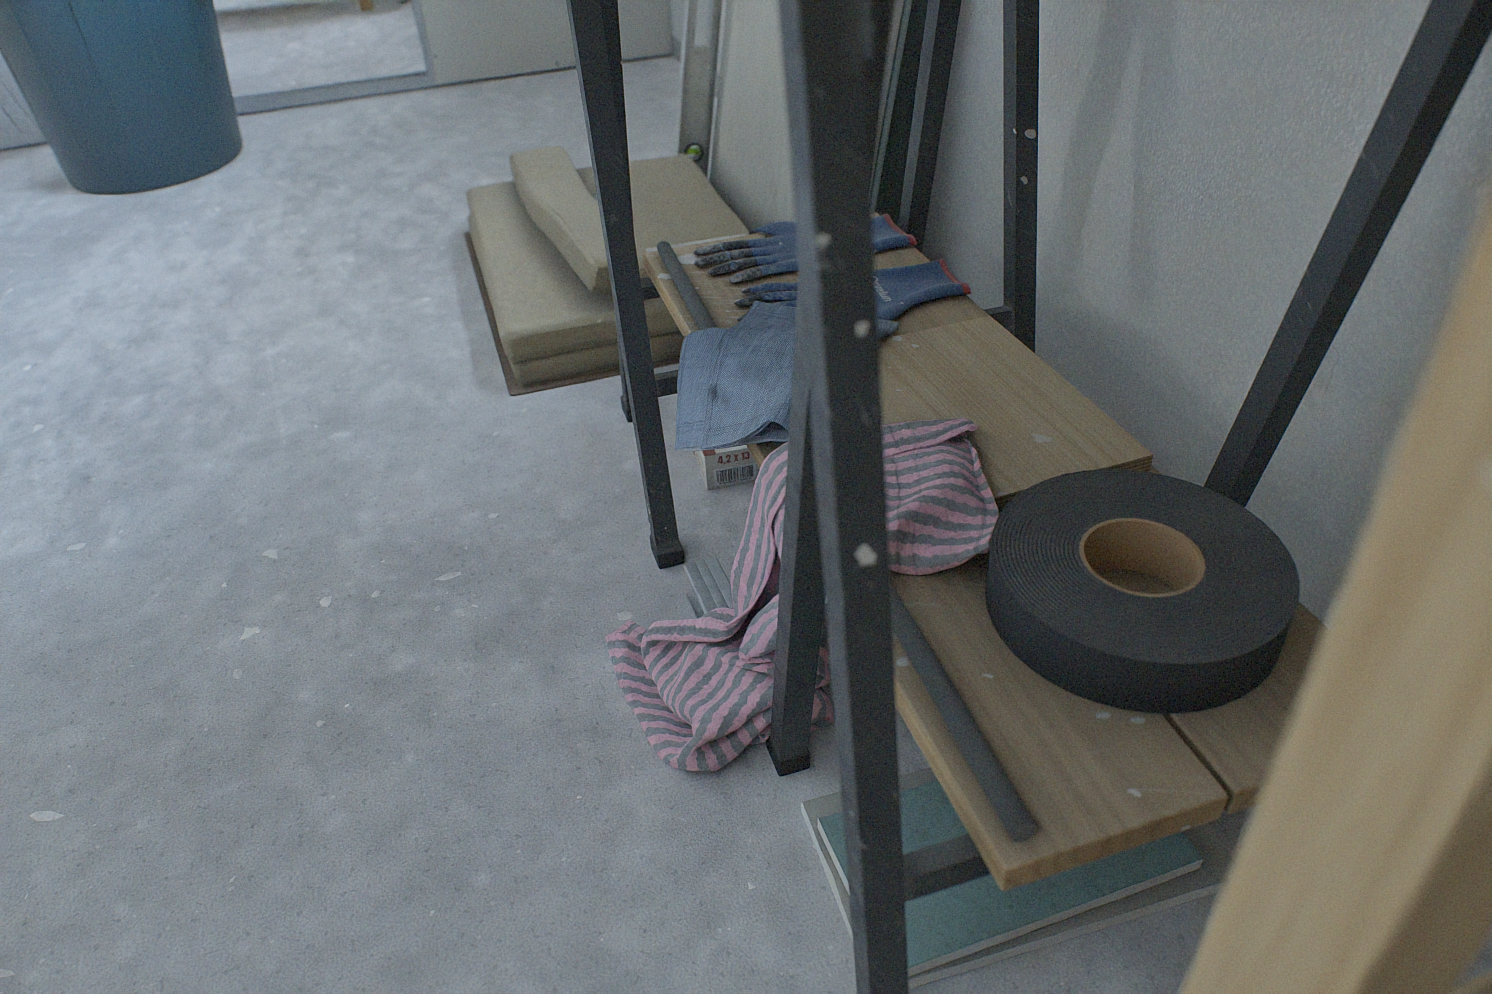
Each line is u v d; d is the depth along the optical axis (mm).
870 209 434
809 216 434
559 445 1331
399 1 3424
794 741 885
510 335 1395
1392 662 223
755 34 1661
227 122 2191
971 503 797
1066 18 1098
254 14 3385
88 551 1200
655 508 1110
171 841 882
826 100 411
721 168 1874
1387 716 227
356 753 951
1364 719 234
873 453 481
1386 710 227
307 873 854
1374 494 845
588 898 827
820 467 496
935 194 1480
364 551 1180
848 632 518
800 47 401
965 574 779
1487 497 192
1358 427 846
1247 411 780
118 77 1972
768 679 926
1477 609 199
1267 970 289
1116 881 792
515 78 2642
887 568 509
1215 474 831
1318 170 827
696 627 971
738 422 929
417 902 830
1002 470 848
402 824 889
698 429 992
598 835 873
